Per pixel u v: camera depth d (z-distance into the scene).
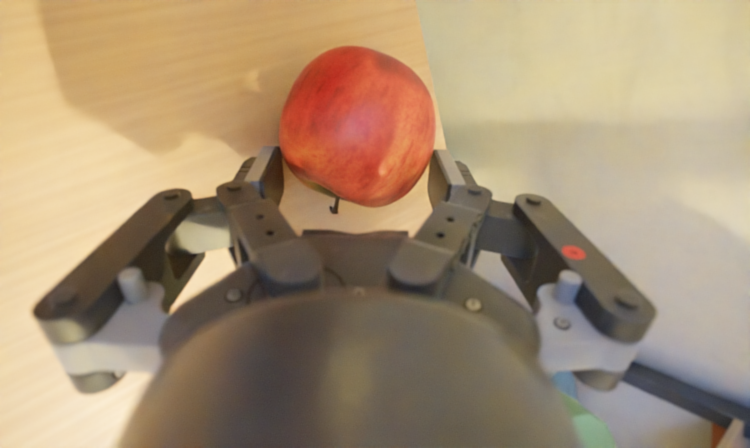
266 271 0.085
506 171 0.885
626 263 0.745
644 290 0.739
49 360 0.154
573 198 0.778
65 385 0.159
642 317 0.087
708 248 0.624
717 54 0.521
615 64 0.622
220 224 0.131
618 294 0.091
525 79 0.755
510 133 0.834
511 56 0.759
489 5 0.752
